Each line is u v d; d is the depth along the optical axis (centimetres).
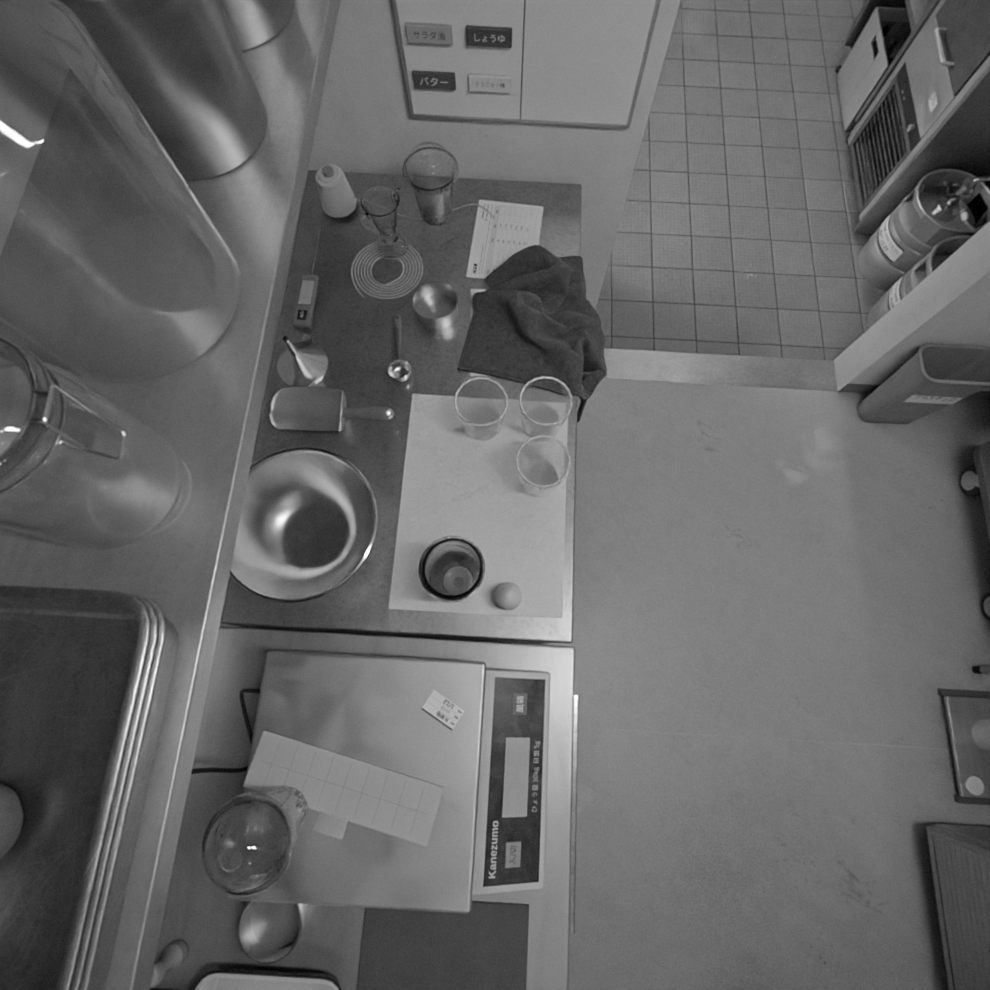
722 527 181.9
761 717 165.7
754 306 205.4
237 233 53.9
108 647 41.3
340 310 105.6
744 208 217.8
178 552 45.2
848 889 153.5
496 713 79.8
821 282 208.6
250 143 55.5
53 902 36.7
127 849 37.9
